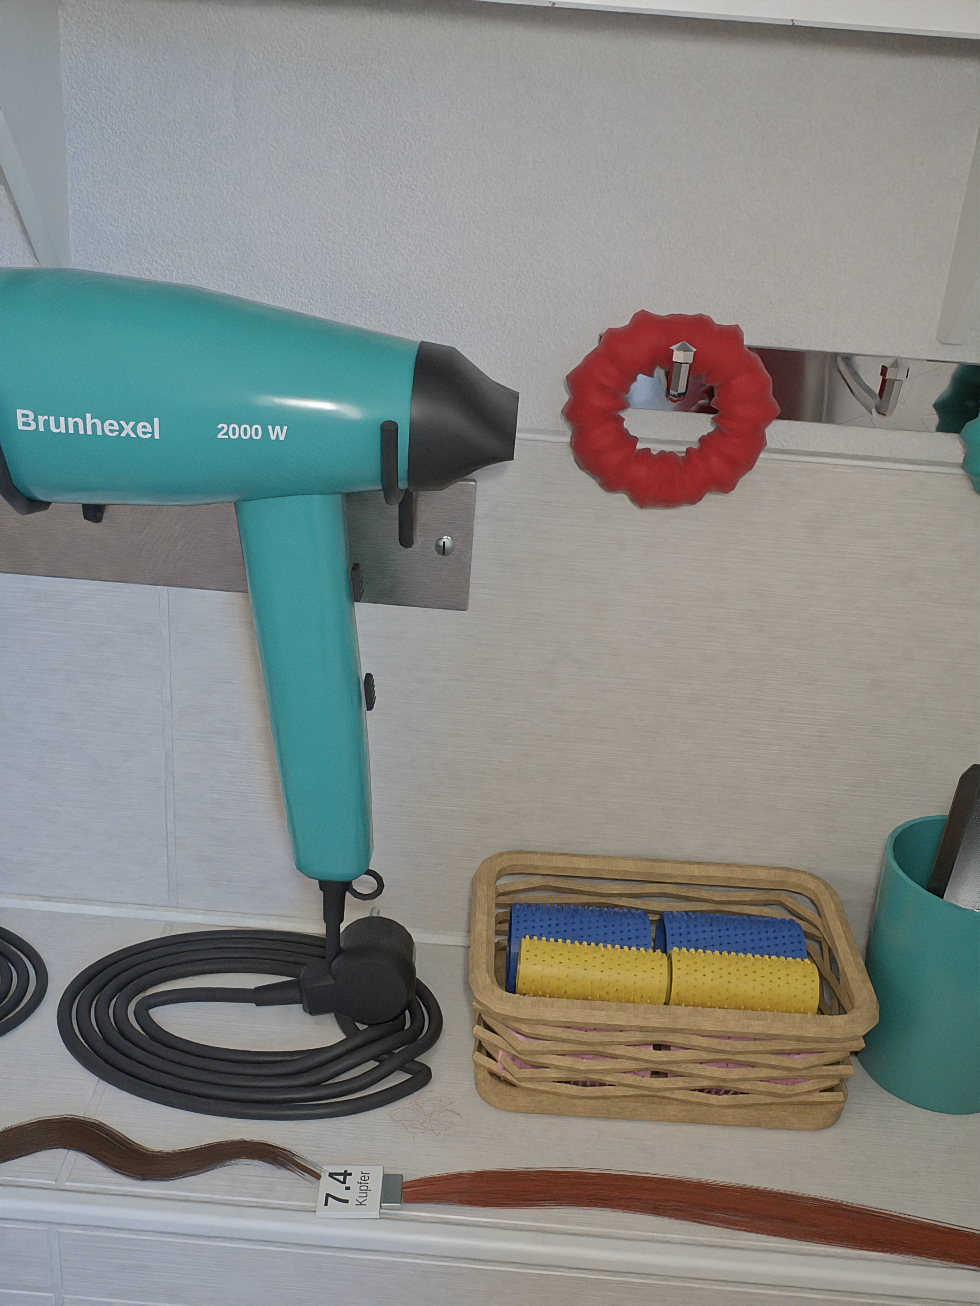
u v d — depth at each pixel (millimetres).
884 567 599
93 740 652
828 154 540
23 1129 553
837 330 568
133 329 475
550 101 536
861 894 668
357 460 491
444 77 534
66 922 681
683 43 526
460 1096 591
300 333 487
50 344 472
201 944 663
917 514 588
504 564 606
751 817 653
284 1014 631
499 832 663
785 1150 576
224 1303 542
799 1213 537
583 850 665
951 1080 592
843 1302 526
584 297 567
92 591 620
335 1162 553
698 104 534
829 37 522
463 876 674
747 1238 533
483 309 570
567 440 581
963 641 611
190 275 570
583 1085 596
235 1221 524
